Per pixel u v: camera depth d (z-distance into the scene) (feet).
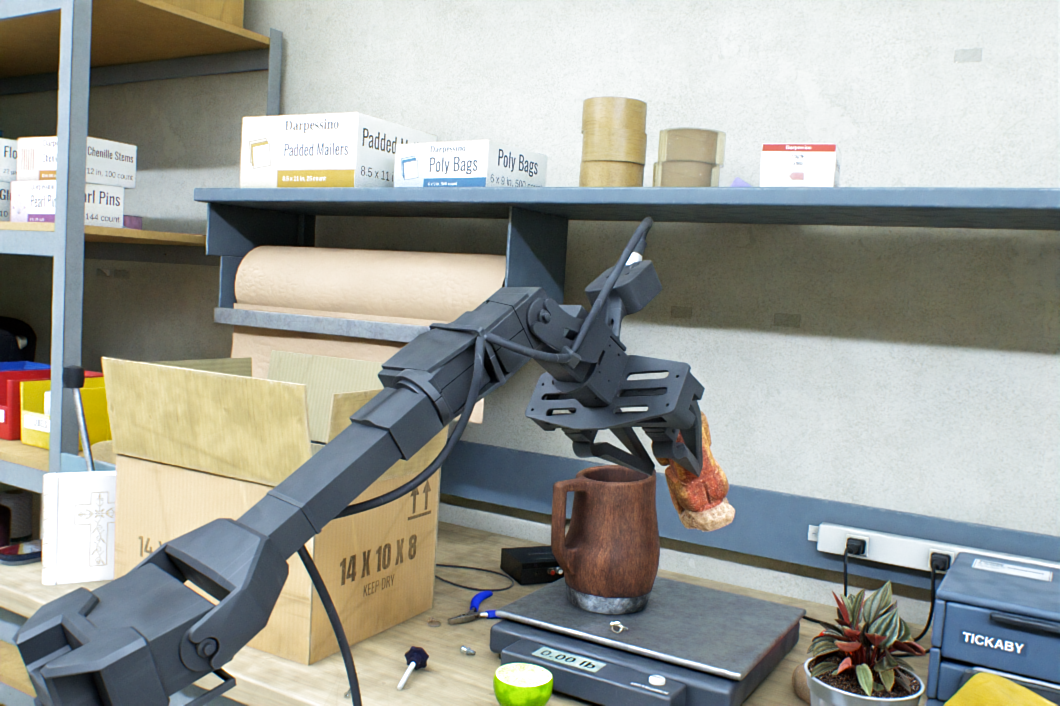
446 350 2.042
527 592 4.864
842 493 4.966
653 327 5.482
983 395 4.606
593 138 4.725
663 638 3.797
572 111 5.705
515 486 5.840
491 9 5.974
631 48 5.496
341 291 5.595
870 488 4.893
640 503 4.032
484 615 4.432
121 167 6.377
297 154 5.528
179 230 7.526
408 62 6.319
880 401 4.854
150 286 7.726
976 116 4.582
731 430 5.264
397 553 4.253
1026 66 4.463
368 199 5.182
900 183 4.771
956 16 4.611
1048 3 4.407
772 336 5.130
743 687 3.566
